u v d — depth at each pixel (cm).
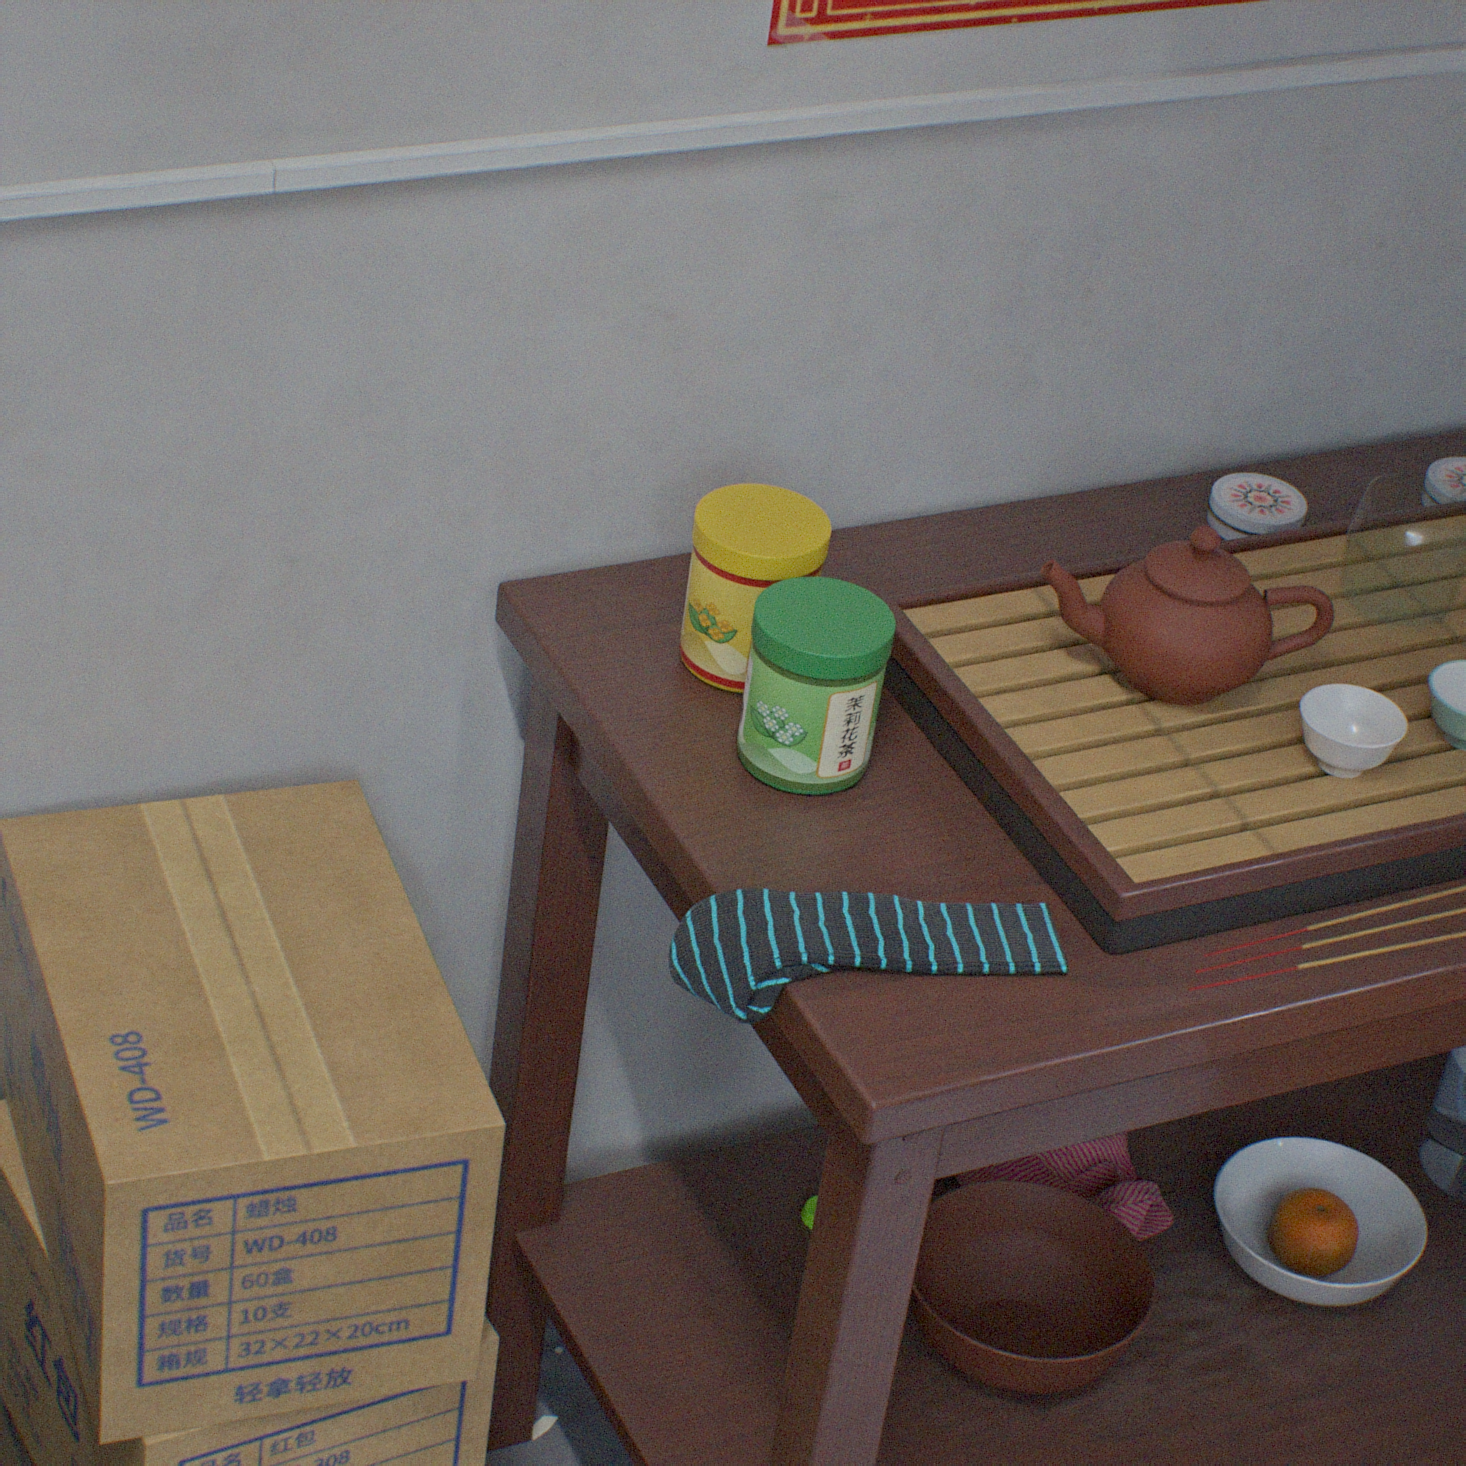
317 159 191.1
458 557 212.7
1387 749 195.8
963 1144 187.0
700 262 207.8
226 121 188.0
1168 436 233.8
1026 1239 238.8
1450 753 201.6
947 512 224.9
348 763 218.4
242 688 211.1
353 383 201.7
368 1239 191.8
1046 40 209.6
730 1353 230.8
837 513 224.5
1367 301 234.7
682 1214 241.0
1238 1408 232.6
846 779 197.7
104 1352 189.9
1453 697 203.9
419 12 189.4
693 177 203.9
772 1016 193.2
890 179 210.5
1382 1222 246.2
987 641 205.0
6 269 187.3
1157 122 217.3
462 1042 195.1
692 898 192.9
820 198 209.0
